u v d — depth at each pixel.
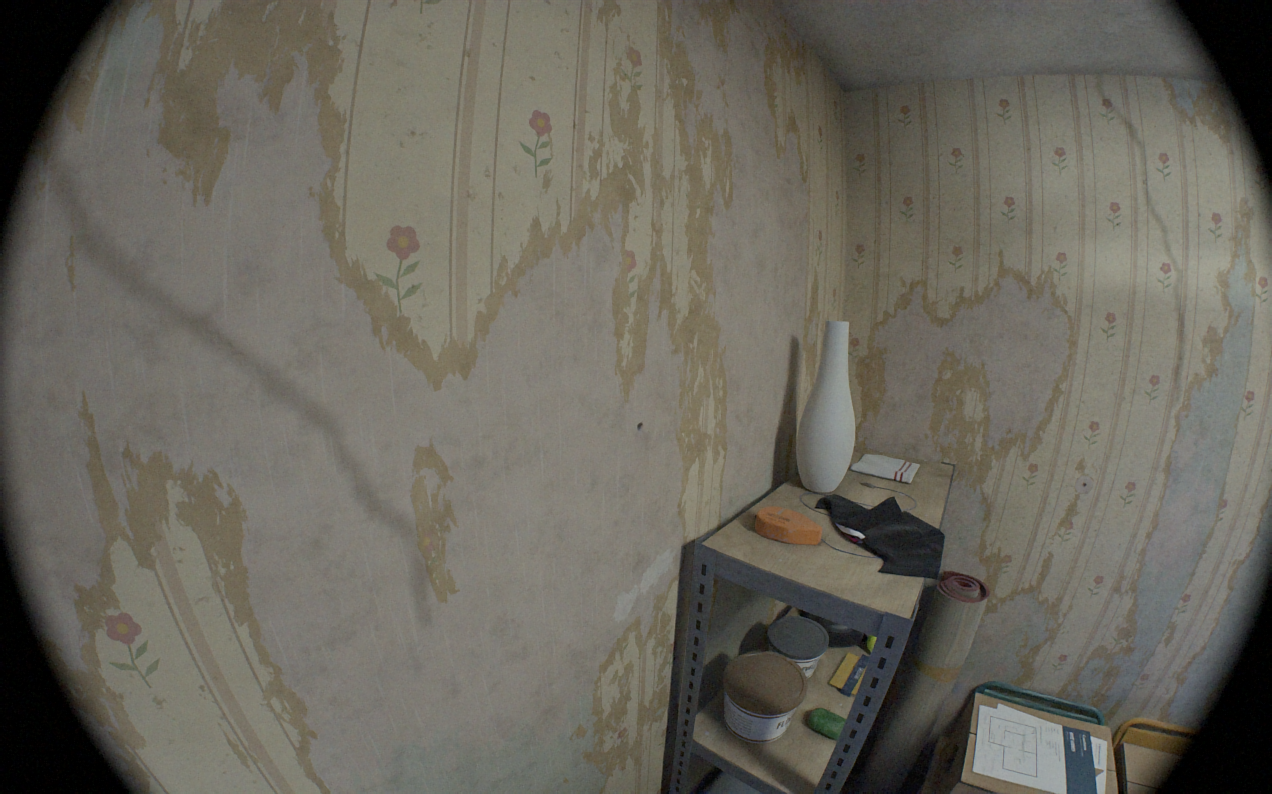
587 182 0.449
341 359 0.295
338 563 0.304
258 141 0.219
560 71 0.394
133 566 0.181
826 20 0.738
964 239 0.931
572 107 0.415
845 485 0.887
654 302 0.560
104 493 0.168
